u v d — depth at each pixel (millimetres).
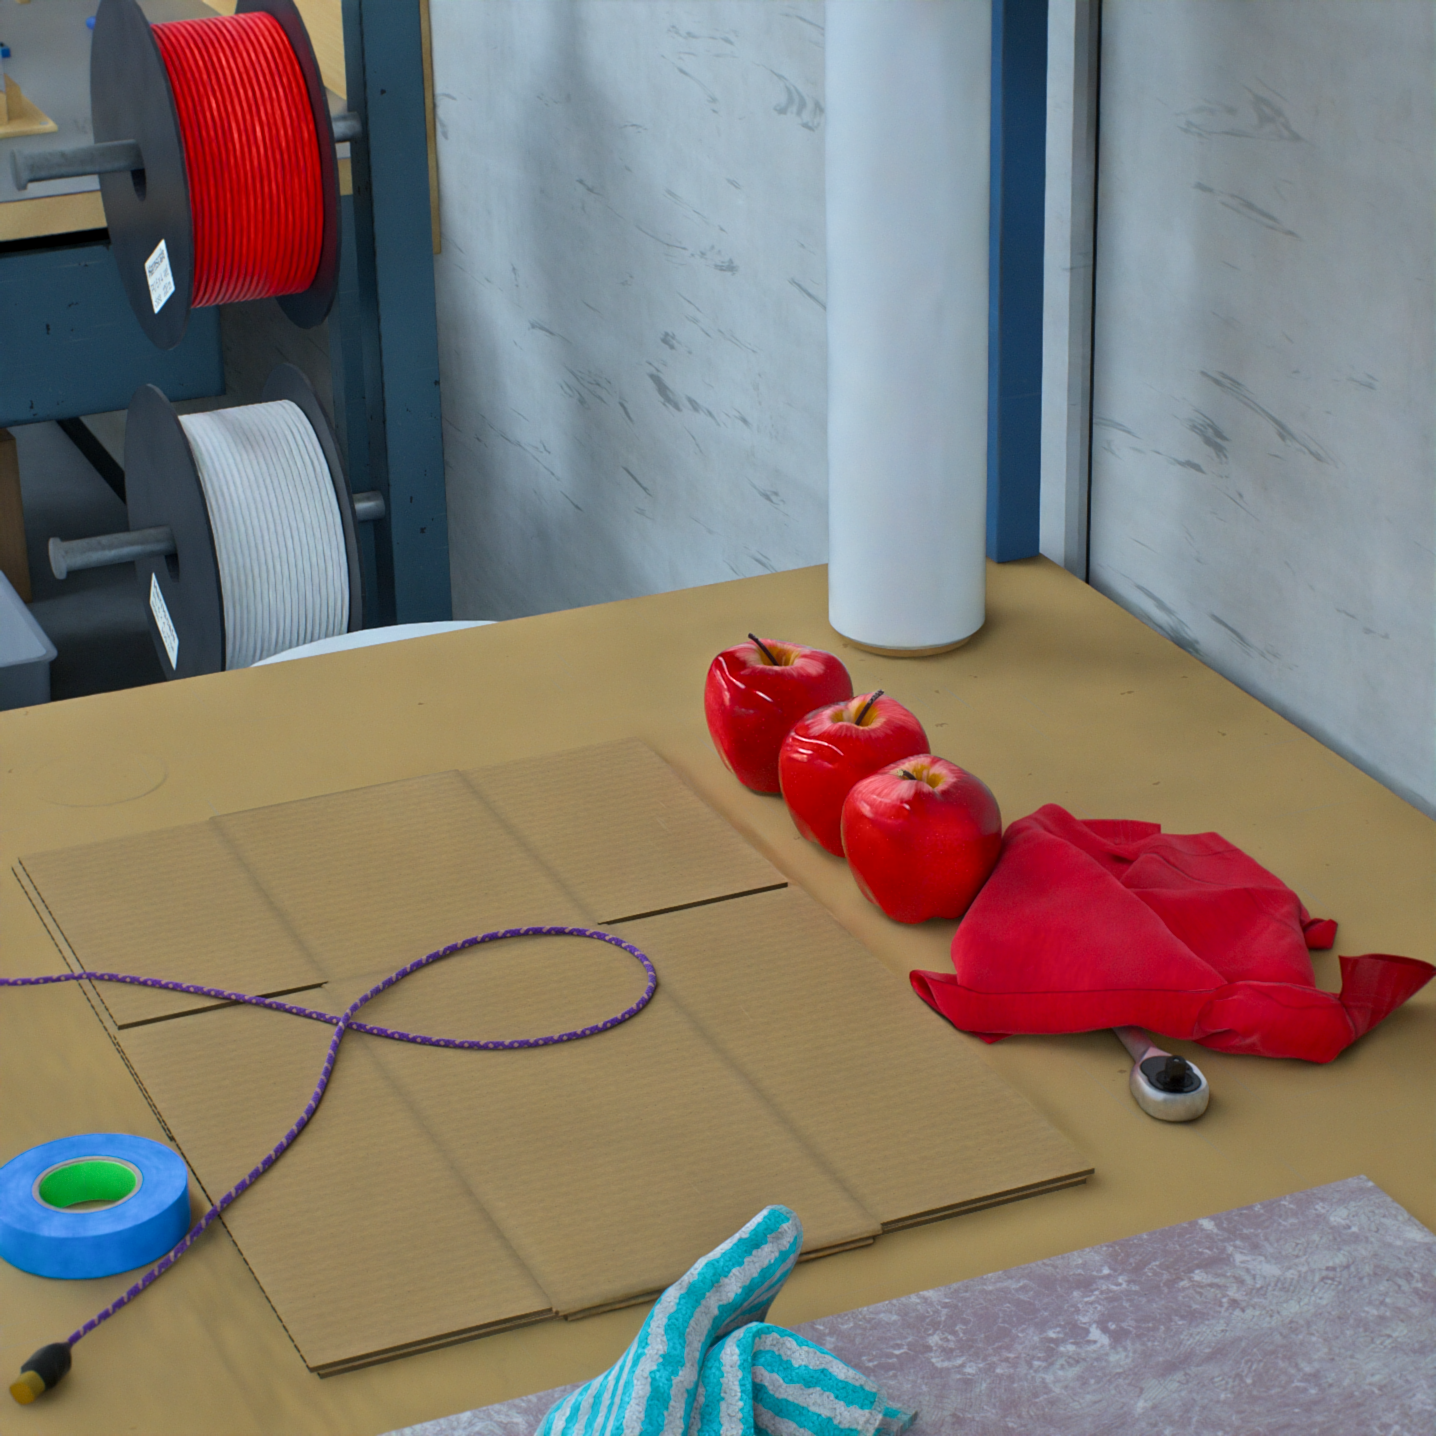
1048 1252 1441
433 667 2011
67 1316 1411
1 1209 1447
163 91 2640
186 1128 1530
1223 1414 1331
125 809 1845
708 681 1840
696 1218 1456
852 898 1736
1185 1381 1352
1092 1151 1513
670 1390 1270
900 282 1916
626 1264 1425
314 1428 1339
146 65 2673
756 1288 1329
